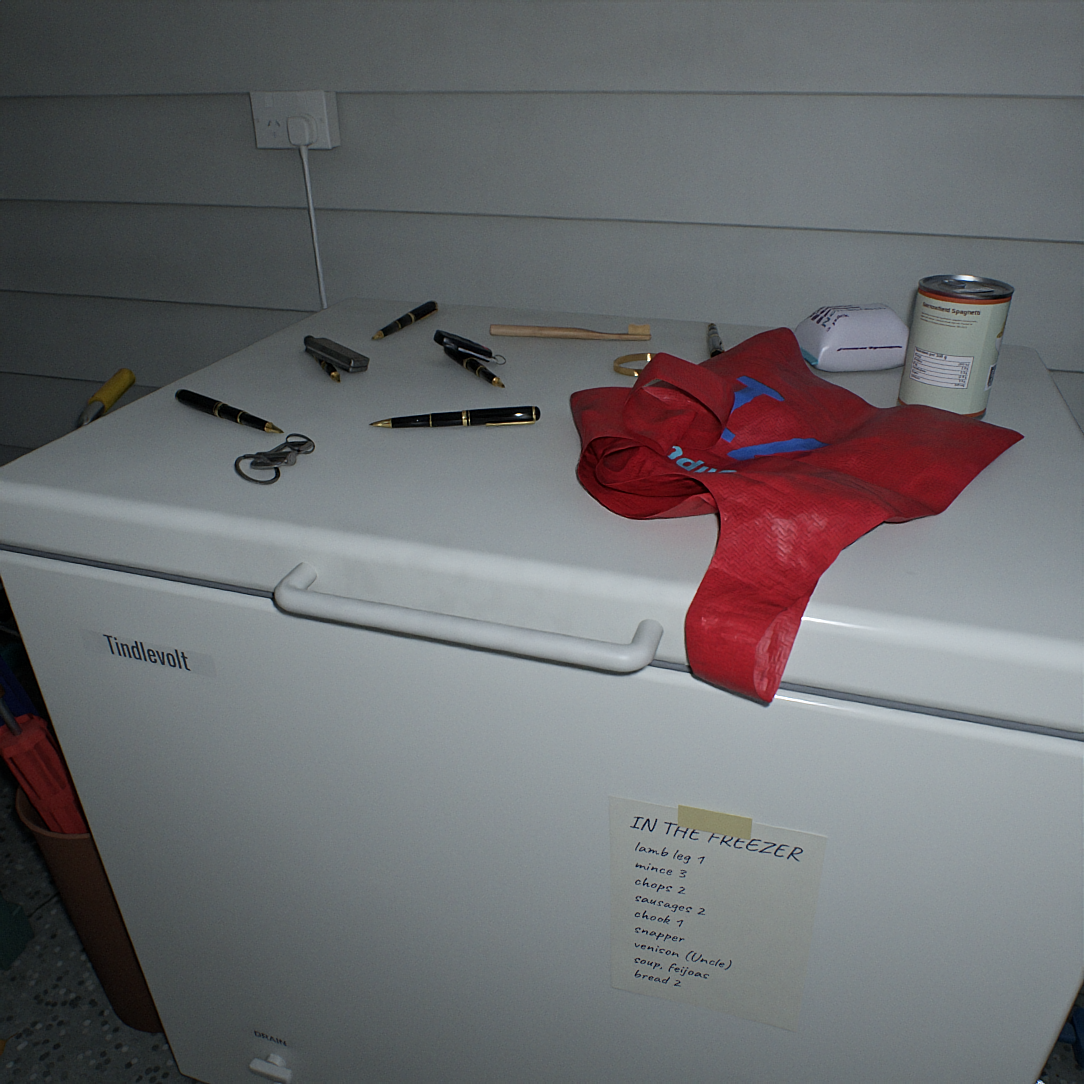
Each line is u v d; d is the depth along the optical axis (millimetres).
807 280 1125
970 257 1060
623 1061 775
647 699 580
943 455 659
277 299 1362
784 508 544
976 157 1007
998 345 741
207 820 796
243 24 1190
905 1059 665
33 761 932
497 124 1155
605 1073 792
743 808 598
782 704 550
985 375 747
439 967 792
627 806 628
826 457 685
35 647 756
